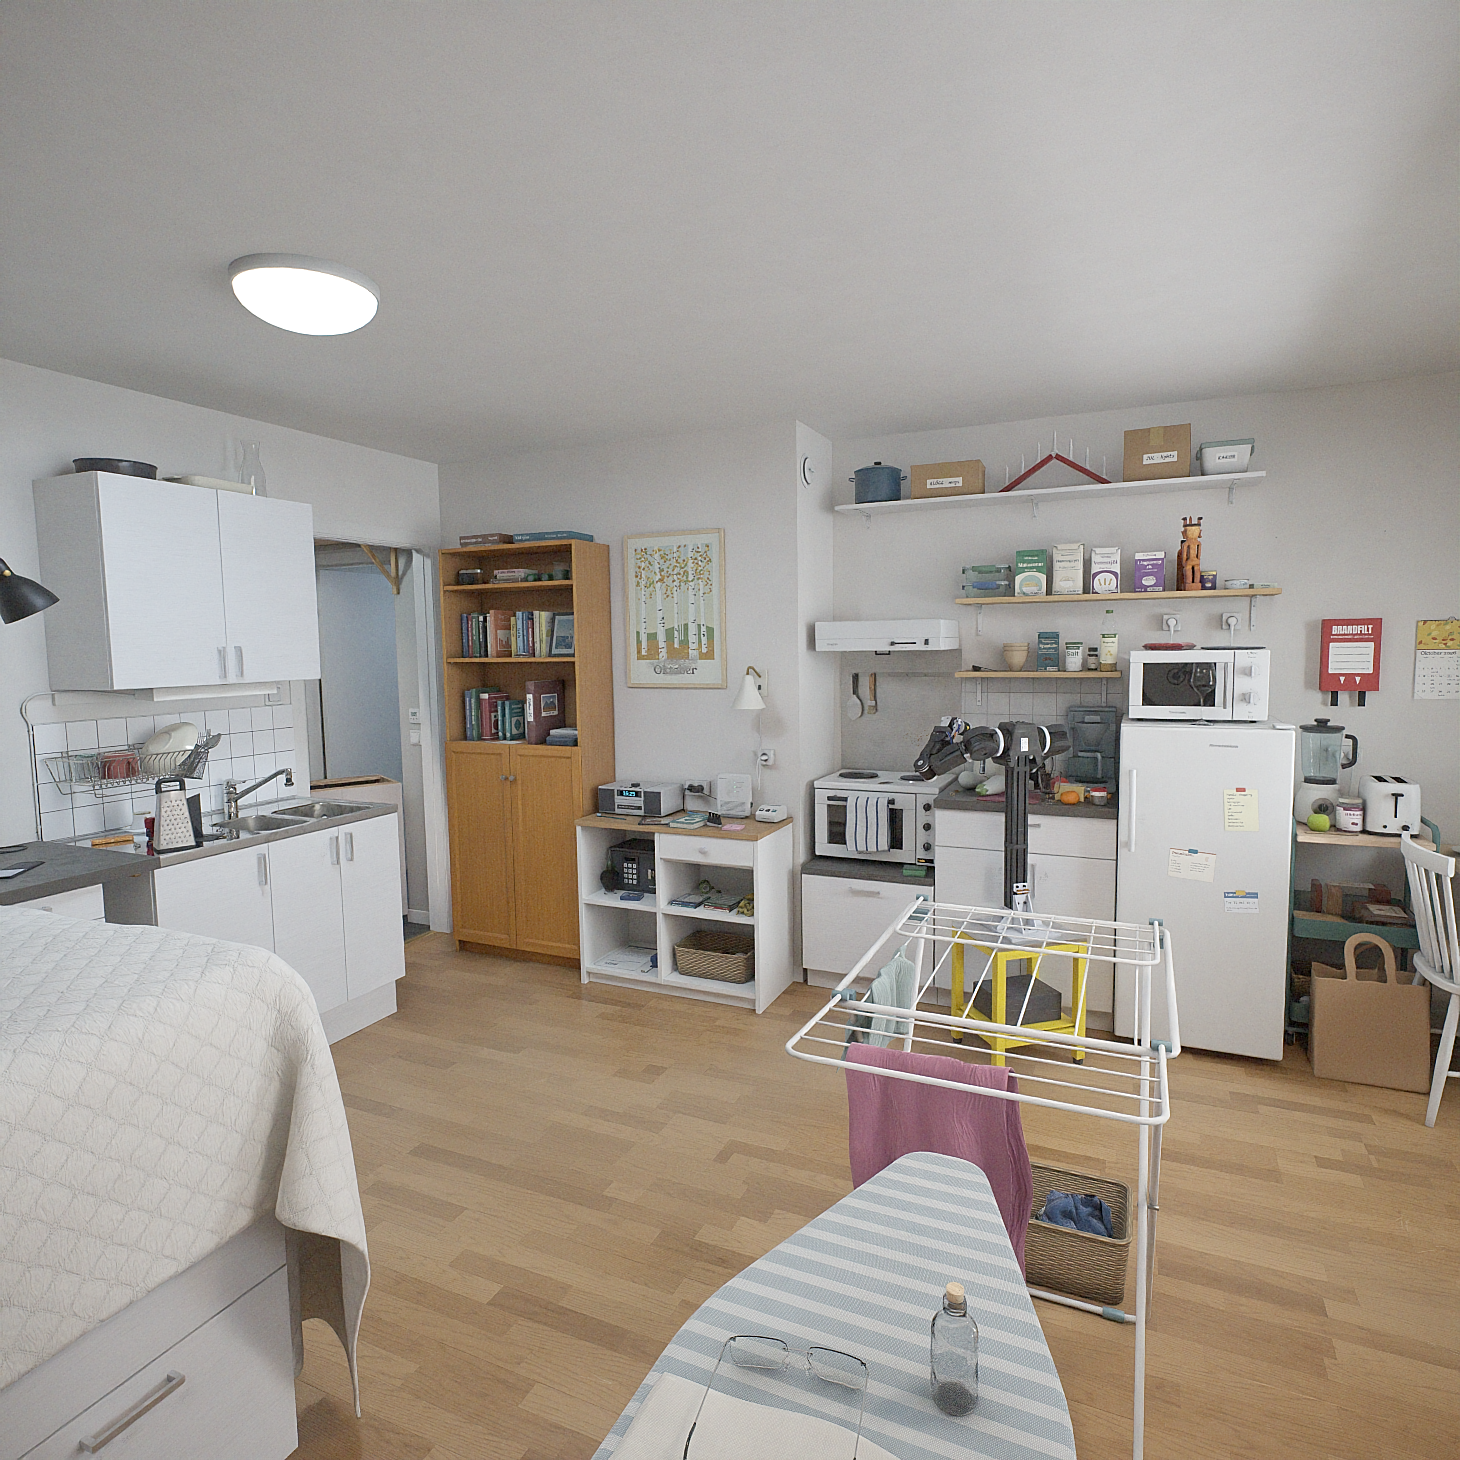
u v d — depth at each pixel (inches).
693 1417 29.18
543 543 159.98
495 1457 66.60
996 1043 122.23
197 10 52.09
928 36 55.31
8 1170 45.98
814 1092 119.70
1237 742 121.75
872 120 64.17
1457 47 57.13
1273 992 122.54
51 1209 47.87
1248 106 63.17
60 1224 48.29
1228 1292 82.16
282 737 150.83
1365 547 134.68
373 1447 67.60
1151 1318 79.18
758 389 132.16
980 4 52.59
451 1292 83.69
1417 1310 79.63
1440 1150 104.11
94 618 113.39
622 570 166.84
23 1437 48.38
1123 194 75.49
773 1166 102.98
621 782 166.01
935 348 114.75
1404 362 123.81
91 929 64.96
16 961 59.20
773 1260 36.57
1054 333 109.78
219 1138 56.55
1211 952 125.32
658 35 54.84
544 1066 128.28
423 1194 98.73
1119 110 63.41
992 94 61.32
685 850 148.31
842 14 53.25
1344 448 134.70
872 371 124.17
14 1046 48.36
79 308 96.97
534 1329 79.01
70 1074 48.88
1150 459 138.32
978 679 159.59
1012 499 150.04
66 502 113.73
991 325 106.63
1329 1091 117.88
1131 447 139.51
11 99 60.19
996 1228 38.33
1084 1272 81.26
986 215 78.86
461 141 66.03
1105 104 62.67
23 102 60.54
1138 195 75.70
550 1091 121.07
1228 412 140.56
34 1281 47.19
